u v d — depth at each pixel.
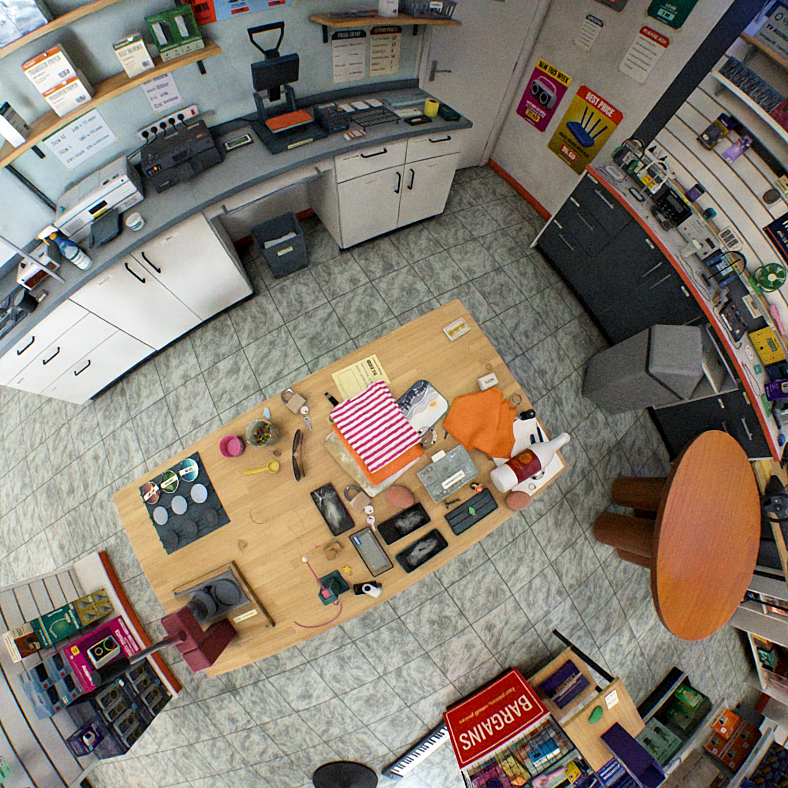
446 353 0.885
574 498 1.658
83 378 1.279
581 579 1.516
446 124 1.226
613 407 1.737
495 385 0.872
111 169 0.815
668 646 1.360
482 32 1.077
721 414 1.232
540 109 1.587
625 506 1.564
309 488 0.755
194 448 0.750
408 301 1.912
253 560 0.687
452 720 1.096
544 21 1.039
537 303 2.008
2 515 1.195
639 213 1.210
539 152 1.876
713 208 1.019
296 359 1.752
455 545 0.744
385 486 0.759
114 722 0.633
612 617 1.441
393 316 1.875
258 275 1.886
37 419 1.447
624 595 1.487
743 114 0.605
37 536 1.222
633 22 0.700
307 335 1.797
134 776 0.784
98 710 0.616
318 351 1.775
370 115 1.154
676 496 0.943
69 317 0.934
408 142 1.258
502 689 1.167
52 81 0.373
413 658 1.336
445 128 1.235
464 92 1.522
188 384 1.652
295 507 0.738
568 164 1.731
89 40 0.404
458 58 1.233
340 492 0.760
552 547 1.567
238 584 0.639
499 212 2.236
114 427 1.525
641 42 0.750
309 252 1.962
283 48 0.845
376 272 1.954
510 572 1.515
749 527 0.922
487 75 1.421
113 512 1.381
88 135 0.682
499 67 1.373
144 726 0.734
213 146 0.946
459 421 0.825
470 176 2.344
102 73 0.525
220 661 0.585
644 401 1.471
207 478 0.730
